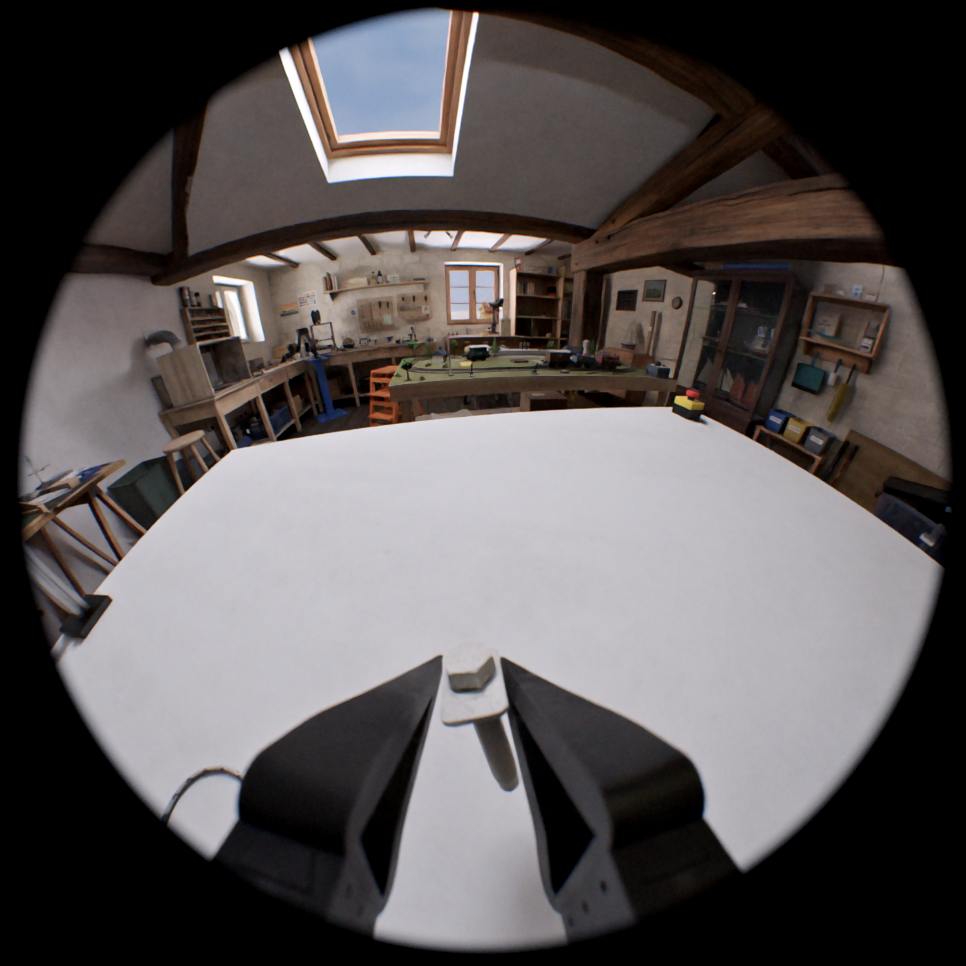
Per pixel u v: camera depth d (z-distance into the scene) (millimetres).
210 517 303
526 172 1088
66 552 511
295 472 416
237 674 142
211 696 121
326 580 235
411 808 93
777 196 438
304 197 994
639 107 568
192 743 88
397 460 446
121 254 598
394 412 2338
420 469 419
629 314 3311
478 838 81
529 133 809
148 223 607
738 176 774
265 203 922
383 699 51
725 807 70
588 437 526
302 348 2927
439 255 3055
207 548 251
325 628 192
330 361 3021
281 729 118
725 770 88
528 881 60
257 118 439
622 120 661
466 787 105
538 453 464
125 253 621
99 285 586
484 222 1490
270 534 284
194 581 207
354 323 3292
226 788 75
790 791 60
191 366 1190
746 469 418
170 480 1137
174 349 1179
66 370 510
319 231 1265
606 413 664
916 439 602
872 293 664
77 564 561
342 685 154
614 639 186
